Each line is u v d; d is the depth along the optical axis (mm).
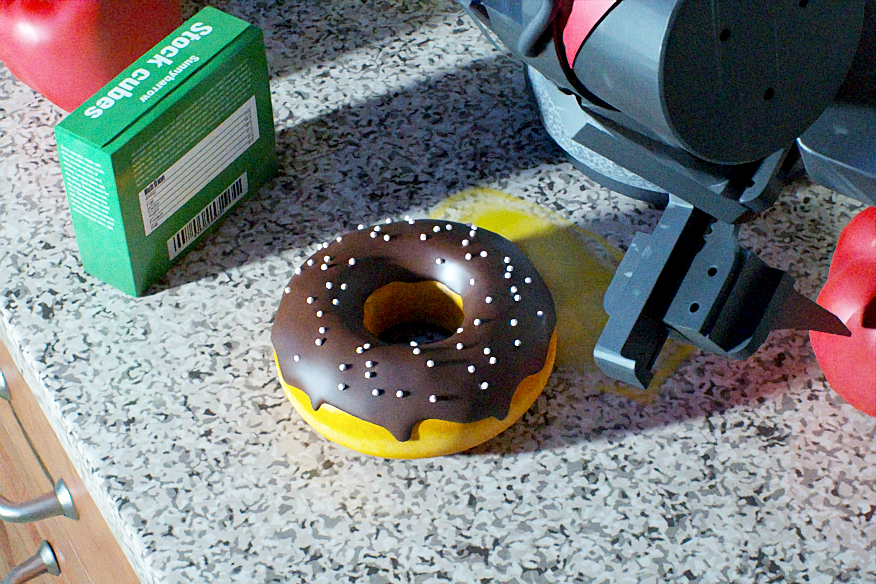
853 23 466
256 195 783
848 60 471
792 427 690
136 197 713
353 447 670
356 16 864
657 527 661
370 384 658
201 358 721
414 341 724
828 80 470
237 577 650
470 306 686
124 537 677
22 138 811
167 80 717
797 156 569
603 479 676
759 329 562
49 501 987
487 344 667
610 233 762
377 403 656
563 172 788
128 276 735
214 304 740
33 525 1233
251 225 771
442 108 818
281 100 825
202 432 696
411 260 701
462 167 792
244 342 726
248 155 766
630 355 567
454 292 698
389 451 666
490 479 677
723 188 560
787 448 684
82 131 698
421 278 702
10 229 773
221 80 728
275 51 848
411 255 701
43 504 986
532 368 672
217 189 757
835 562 649
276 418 699
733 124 460
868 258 654
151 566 655
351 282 692
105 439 694
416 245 702
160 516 669
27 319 737
